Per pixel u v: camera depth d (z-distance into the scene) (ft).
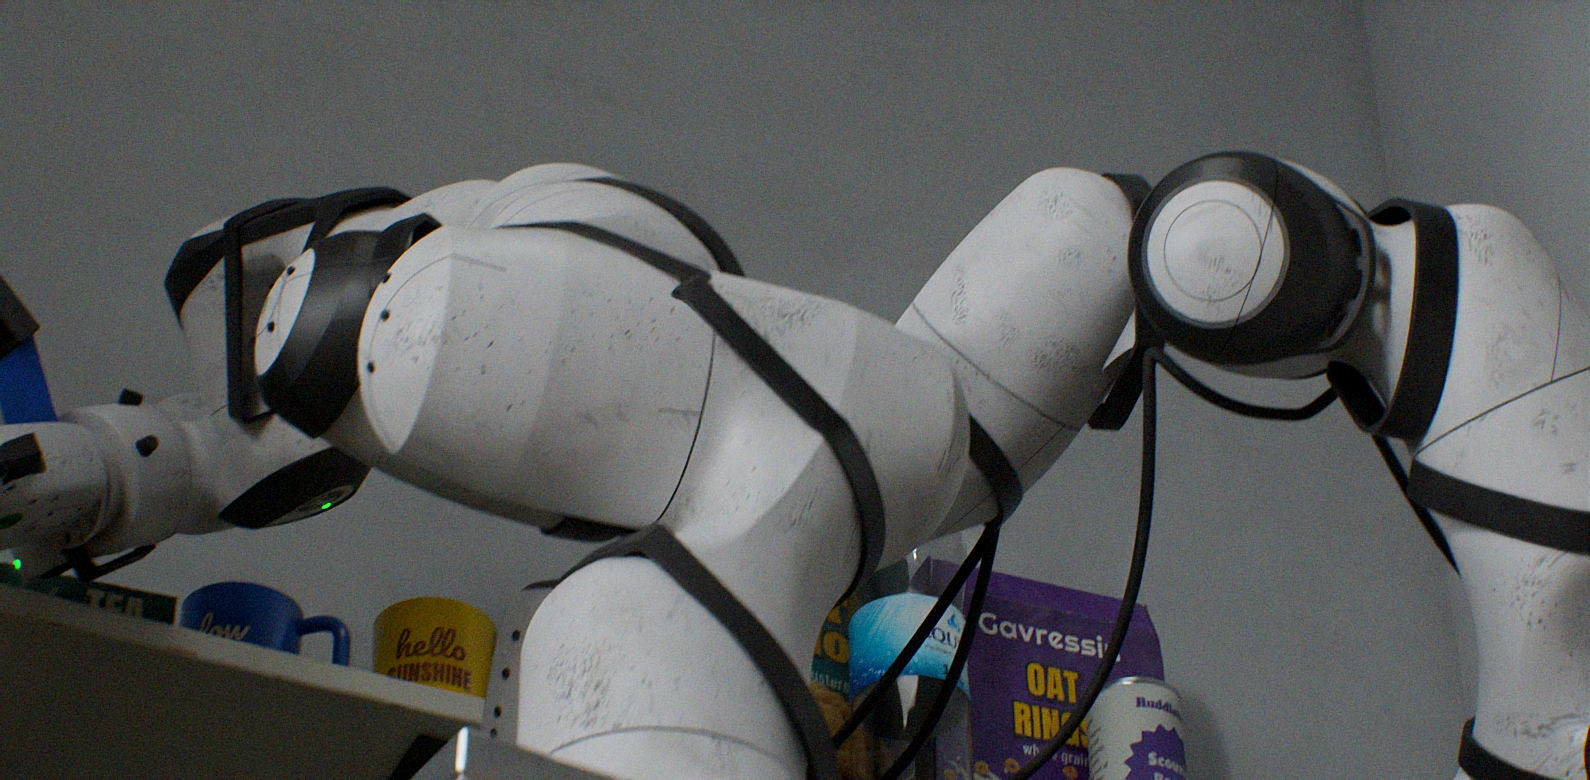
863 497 4.463
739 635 4.197
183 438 6.772
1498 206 9.791
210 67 8.664
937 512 4.612
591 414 4.410
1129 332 5.723
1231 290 5.364
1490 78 10.012
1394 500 9.635
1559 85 9.637
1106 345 5.719
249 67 8.720
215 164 8.490
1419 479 5.489
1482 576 5.430
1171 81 10.259
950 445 4.583
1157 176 9.985
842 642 8.007
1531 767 5.380
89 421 6.695
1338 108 10.534
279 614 7.265
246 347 6.685
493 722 6.056
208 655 6.825
